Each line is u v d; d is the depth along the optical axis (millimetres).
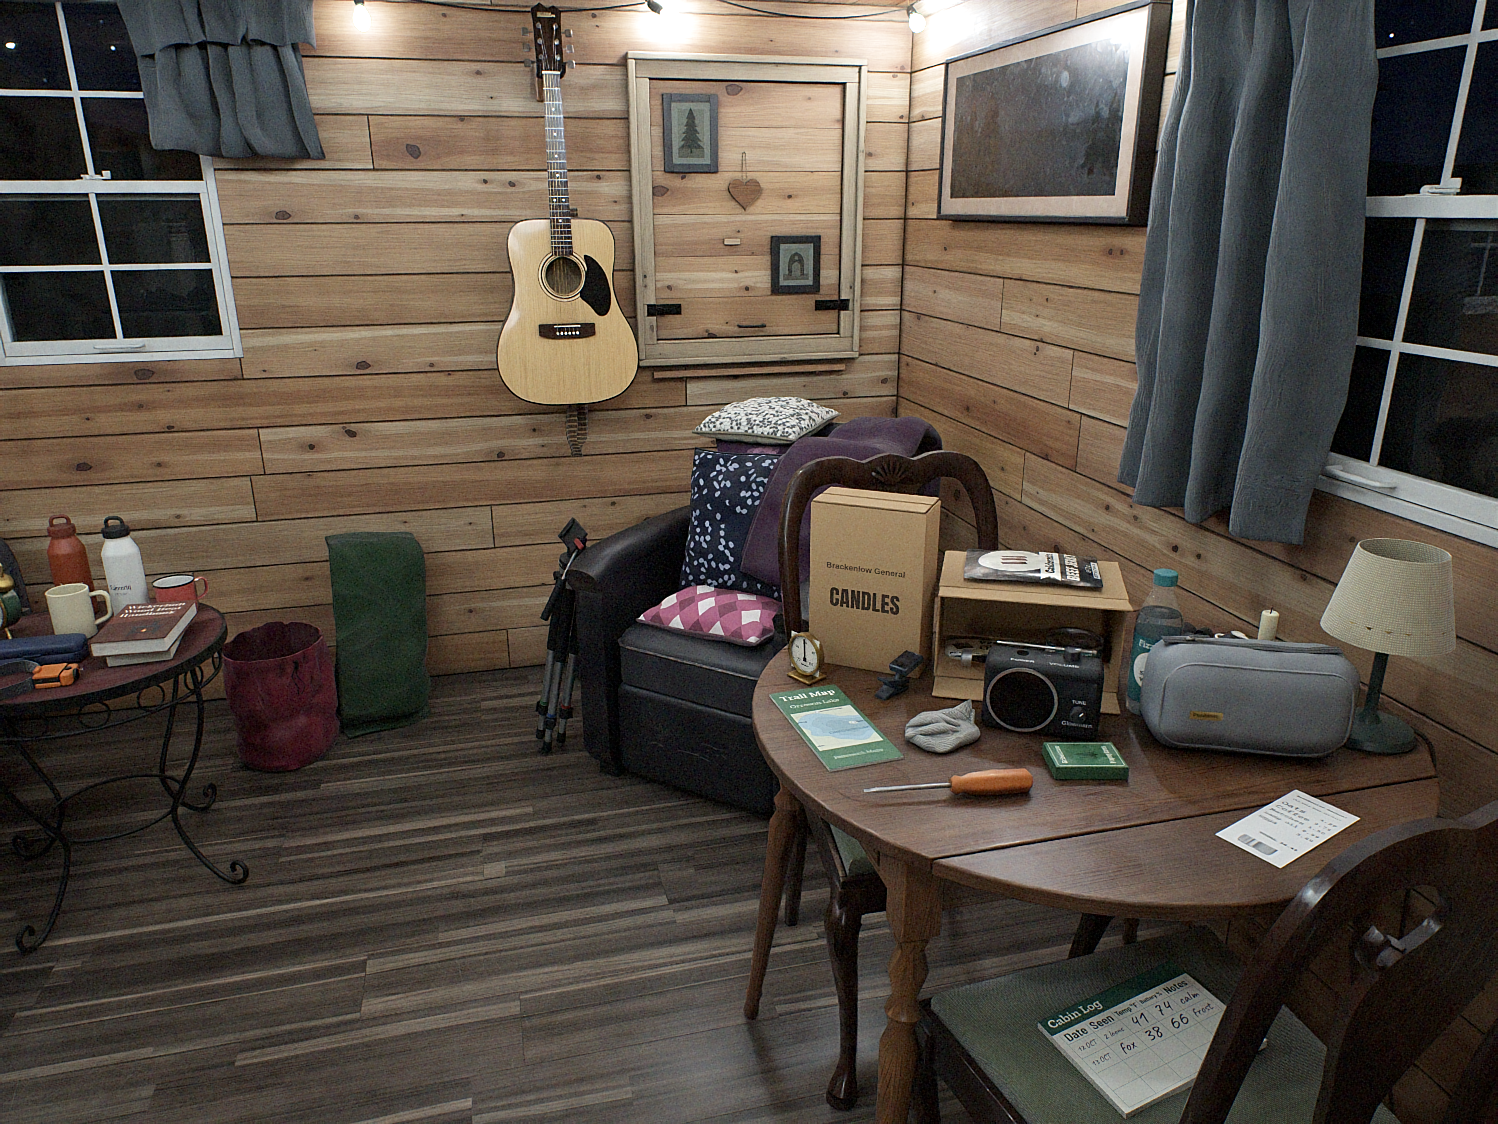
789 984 2023
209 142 2623
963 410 2989
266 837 2504
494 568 3293
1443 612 1307
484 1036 1900
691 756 2556
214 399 2938
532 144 2936
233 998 1994
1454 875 782
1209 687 1325
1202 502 1866
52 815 2599
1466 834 777
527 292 2865
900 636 1593
